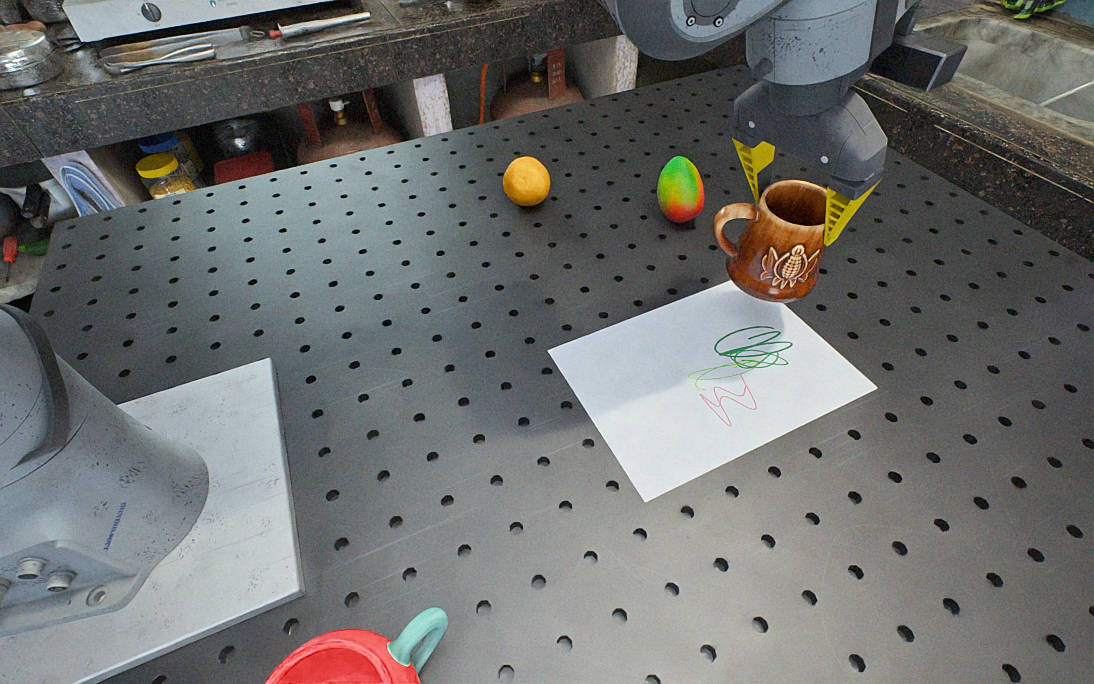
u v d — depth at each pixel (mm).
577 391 578
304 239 771
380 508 496
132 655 407
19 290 1271
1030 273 680
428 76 1336
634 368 596
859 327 627
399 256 739
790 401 561
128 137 1138
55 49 1102
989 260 698
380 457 532
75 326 667
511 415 560
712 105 1010
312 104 1846
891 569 447
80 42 1220
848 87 413
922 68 380
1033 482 494
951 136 882
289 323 659
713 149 903
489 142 941
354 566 462
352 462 529
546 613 432
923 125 916
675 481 505
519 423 563
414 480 514
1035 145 808
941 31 1146
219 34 1173
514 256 732
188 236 784
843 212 445
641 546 466
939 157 910
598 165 880
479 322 651
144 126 1136
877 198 797
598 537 472
